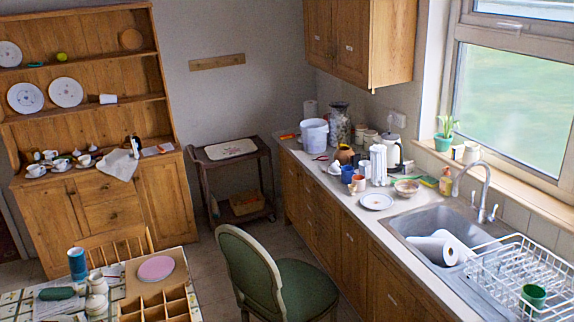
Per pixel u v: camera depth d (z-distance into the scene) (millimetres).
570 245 1825
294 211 3472
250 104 3832
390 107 2893
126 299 1876
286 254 3471
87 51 3157
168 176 3339
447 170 2364
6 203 3396
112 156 3216
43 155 3328
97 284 2051
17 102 3109
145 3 2981
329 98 3790
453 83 2511
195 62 3494
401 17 2396
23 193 2991
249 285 2267
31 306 2049
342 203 2422
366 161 2667
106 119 3395
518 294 1704
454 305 1672
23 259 3618
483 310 1637
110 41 3187
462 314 1629
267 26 3612
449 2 2367
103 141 3453
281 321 2190
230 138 3891
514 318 1601
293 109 4010
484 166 1994
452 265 2055
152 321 1851
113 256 3434
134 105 3432
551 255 1898
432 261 2027
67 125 3307
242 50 3614
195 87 3591
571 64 1818
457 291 1733
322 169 2775
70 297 2069
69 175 3046
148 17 3217
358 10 2422
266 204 3951
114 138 3476
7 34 2937
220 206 3972
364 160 2667
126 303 1884
